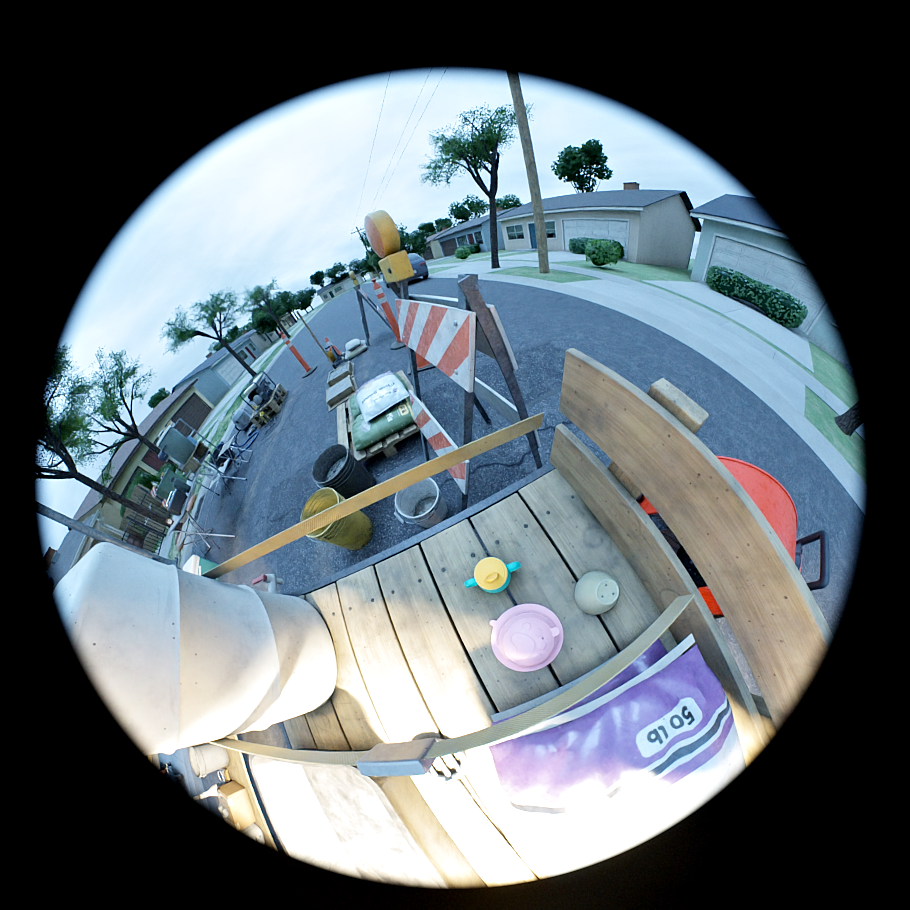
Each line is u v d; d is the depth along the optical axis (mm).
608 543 415
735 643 340
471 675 347
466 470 780
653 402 187
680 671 132
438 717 300
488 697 315
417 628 430
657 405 183
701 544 164
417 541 549
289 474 1906
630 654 157
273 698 203
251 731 563
